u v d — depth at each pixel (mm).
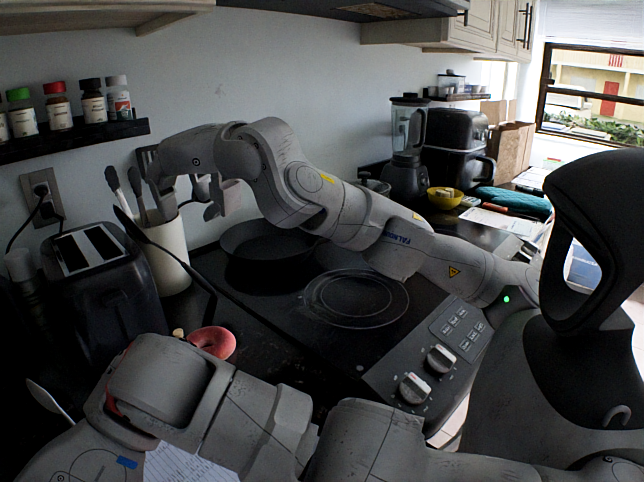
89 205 727
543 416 255
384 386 541
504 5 1241
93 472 191
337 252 940
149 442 215
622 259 187
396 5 818
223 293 785
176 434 181
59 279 471
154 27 612
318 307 722
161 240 713
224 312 719
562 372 267
